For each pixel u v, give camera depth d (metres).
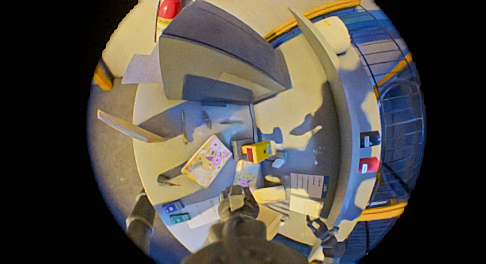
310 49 0.301
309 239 0.257
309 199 0.338
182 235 0.116
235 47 0.150
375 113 0.149
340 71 0.127
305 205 0.348
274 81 0.263
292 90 0.406
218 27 0.117
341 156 0.235
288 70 0.406
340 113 0.213
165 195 0.160
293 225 0.377
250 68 0.186
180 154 0.252
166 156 0.209
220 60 0.141
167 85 0.150
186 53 0.095
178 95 0.218
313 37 0.169
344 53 0.195
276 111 0.481
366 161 0.130
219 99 0.343
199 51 0.103
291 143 0.428
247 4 0.268
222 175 0.364
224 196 0.107
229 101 0.389
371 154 0.158
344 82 0.126
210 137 0.336
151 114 0.182
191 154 0.285
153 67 0.127
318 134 0.334
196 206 0.232
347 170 0.143
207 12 0.090
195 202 0.236
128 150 0.321
